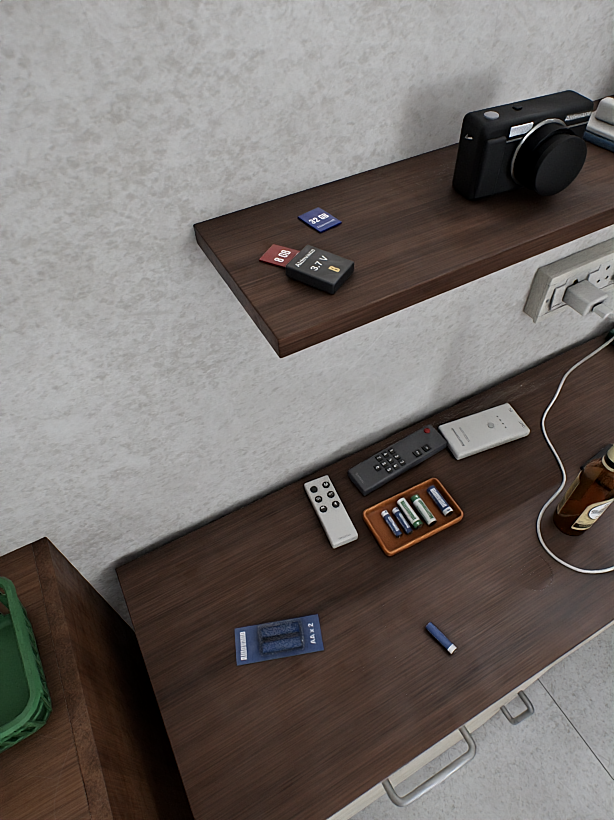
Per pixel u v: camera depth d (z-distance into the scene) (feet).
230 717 2.065
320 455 2.767
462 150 1.500
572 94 1.497
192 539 2.546
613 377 3.110
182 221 1.514
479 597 2.327
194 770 1.960
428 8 1.442
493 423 2.861
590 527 2.519
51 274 1.435
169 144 1.355
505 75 1.713
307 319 1.256
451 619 2.272
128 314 1.635
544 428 2.879
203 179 1.461
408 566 2.426
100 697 1.937
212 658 2.204
